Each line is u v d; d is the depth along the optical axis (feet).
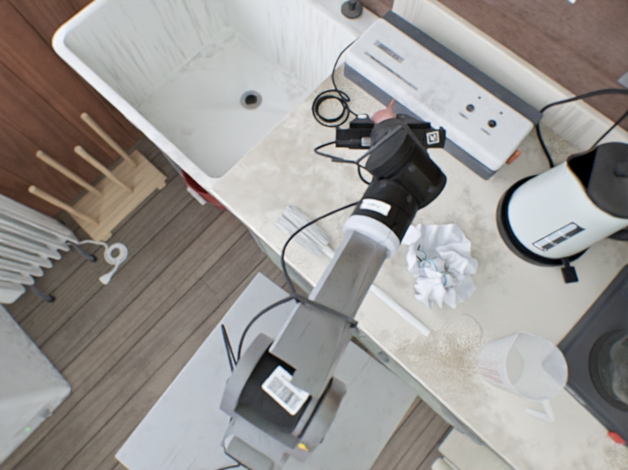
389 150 1.321
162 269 5.453
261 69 4.198
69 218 5.659
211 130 4.015
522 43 2.419
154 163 5.869
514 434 2.192
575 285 2.404
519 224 2.315
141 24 3.538
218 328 2.420
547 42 2.301
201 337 5.211
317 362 1.066
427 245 2.466
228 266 5.455
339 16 3.100
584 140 2.546
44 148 4.770
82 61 3.306
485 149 2.360
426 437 4.871
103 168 4.826
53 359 5.154
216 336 2.407
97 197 5.605
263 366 1.083
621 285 2.264
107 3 3.179
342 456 2.229
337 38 3.195
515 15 2.321
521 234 2.329
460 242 2.423
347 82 2.791
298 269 2.450
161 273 5.438
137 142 5.963
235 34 4.319
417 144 1.324
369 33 2.584
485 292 2.399
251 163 2.636
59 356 5.163
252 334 2.409
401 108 2.606
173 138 3.996
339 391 1.087
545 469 2.145
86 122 4.548
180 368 5.112
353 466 2.215
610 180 1.800
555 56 2.330
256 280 2.494
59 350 5.183
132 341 5.206
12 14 3.525
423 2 2.632
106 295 5.367
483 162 2.433
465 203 2.548
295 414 1.050
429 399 3.982
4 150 4.367
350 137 1.762
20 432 4.546
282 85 4.144
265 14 3.672
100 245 5.550
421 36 2.613
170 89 4.146
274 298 2.464
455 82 2.481
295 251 2.477
